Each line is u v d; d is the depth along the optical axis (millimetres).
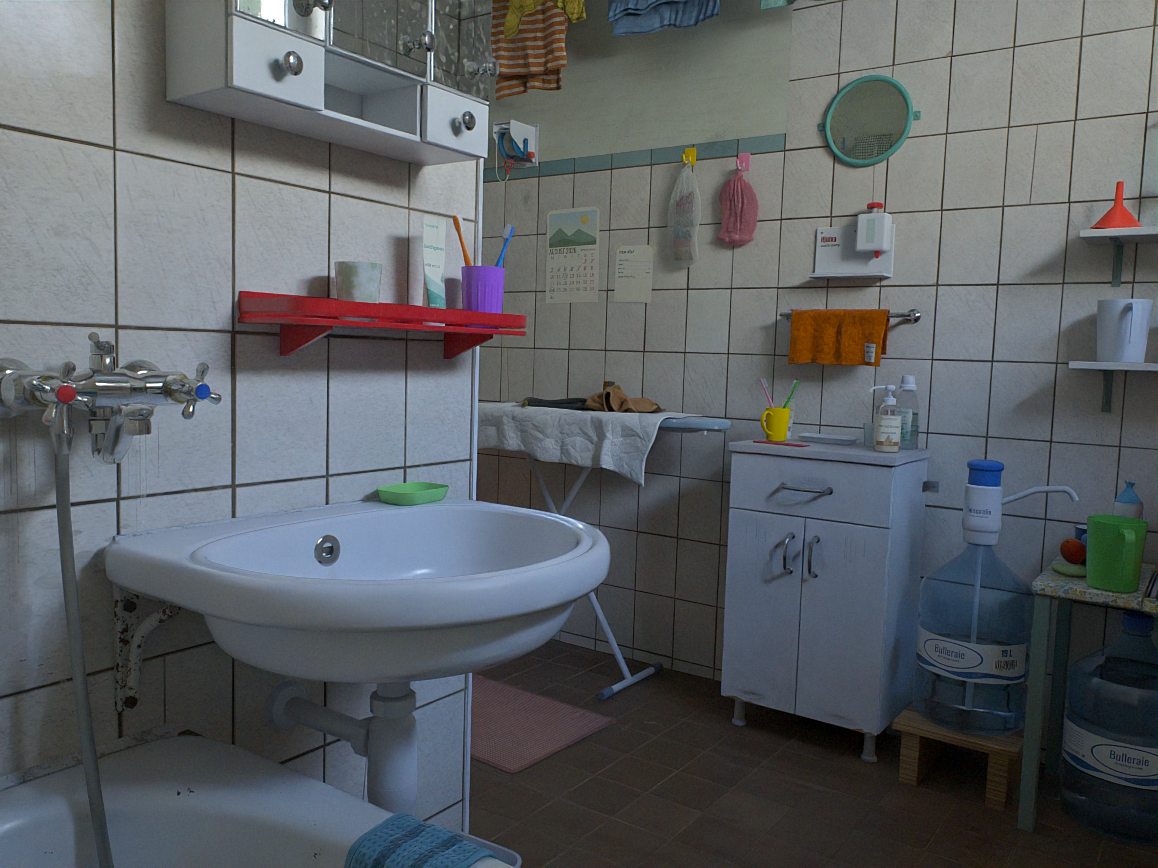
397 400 1474
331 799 1020
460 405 1595
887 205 2646
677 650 3122
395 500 1397
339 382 1376
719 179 2944
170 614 1060
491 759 2400
